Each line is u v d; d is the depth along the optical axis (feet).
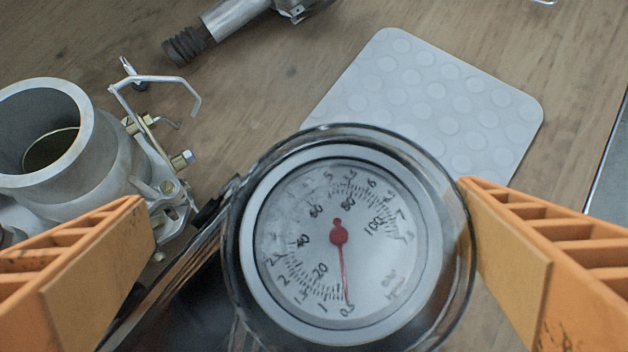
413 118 1.052
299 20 1.133
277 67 1.131
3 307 0.198
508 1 1.225
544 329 0.230
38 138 0.581
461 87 1.090
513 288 0.257
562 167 1.012
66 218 0.607
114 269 0.293
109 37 1.173
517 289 0.252
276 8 1.121
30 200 0.576
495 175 0.990
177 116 1.070
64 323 0.233
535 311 0.233
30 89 0.568
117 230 0.300
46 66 1.133
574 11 1.209
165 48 1.059
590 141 1.040
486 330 0.864
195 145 1.036
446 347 0.851
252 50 1.154
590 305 0.190
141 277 0.908
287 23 1.193
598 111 1.075
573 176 1.002
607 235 0.246
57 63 1.137
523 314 0.247
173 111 1.076
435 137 1.031
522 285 0.246
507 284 0.265
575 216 0.264
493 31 1.180
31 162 0.598
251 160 1.020
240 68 1.130
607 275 0.198
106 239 0.284
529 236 0.241
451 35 1.175
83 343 0.250
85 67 1.131
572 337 0.205
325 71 1.126
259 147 1.034
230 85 1.108
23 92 0.569
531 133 1.035
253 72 1.125
